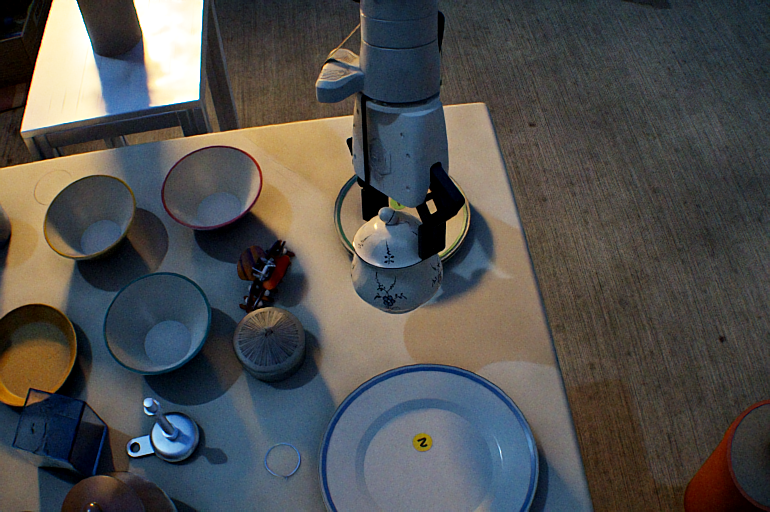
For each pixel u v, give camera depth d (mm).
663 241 1904
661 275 1850
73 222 1002
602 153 2056
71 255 943
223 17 2365
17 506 810
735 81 2230
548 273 1854
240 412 887
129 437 866
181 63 1169
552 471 848
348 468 827
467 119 1129
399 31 660
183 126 1166
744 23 2394
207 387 903
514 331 945
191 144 1106
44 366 909
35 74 1171
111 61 1179
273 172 1076
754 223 1936
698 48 2307
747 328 1766
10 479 828
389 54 674
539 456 858
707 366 1715
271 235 1020
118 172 1080
